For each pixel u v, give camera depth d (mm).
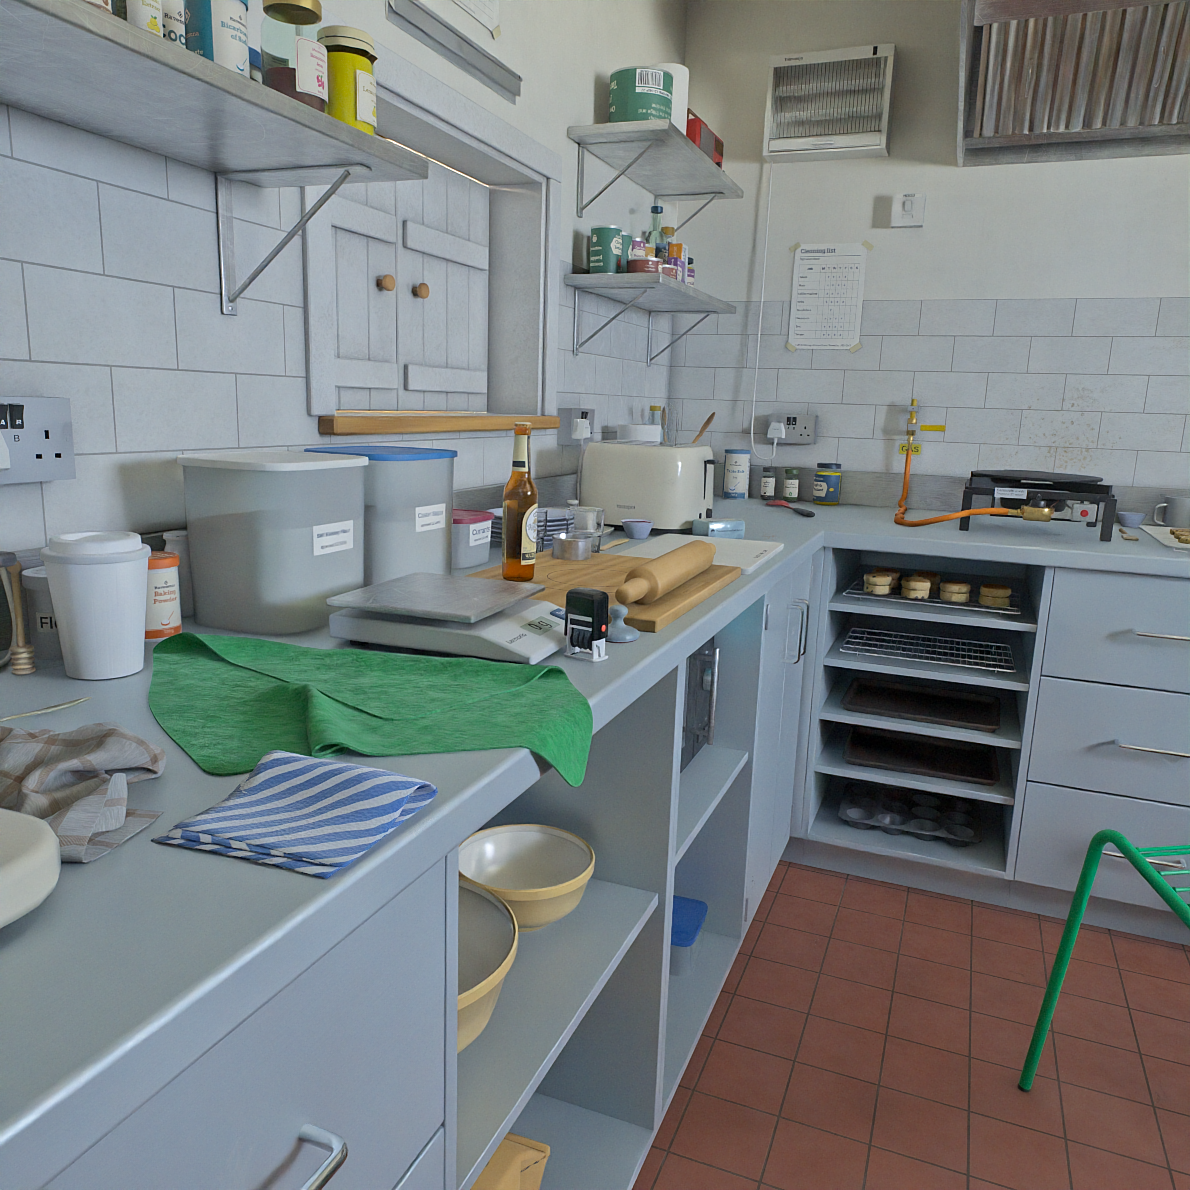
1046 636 2123
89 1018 426
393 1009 667
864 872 2437
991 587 2232
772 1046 1783
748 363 2935
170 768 706
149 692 868
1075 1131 1603
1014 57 2364
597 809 1352
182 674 926
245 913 514
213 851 580
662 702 1285
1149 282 2512
